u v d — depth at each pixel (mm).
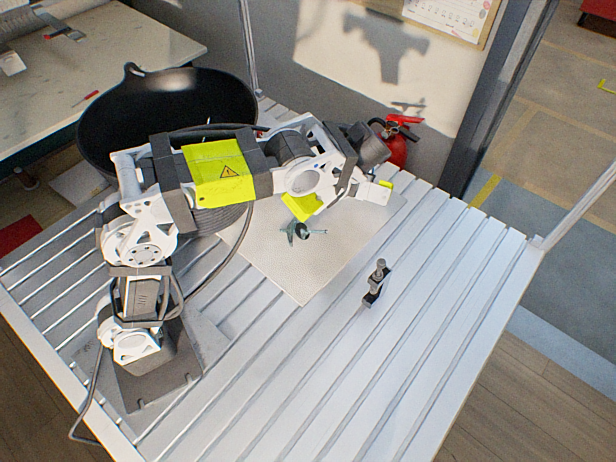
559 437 1310
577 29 3021
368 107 1288
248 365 669
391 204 867
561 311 1588
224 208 744
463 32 911
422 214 856
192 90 825
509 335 1526
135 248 397
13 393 1381
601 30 3017
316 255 785
